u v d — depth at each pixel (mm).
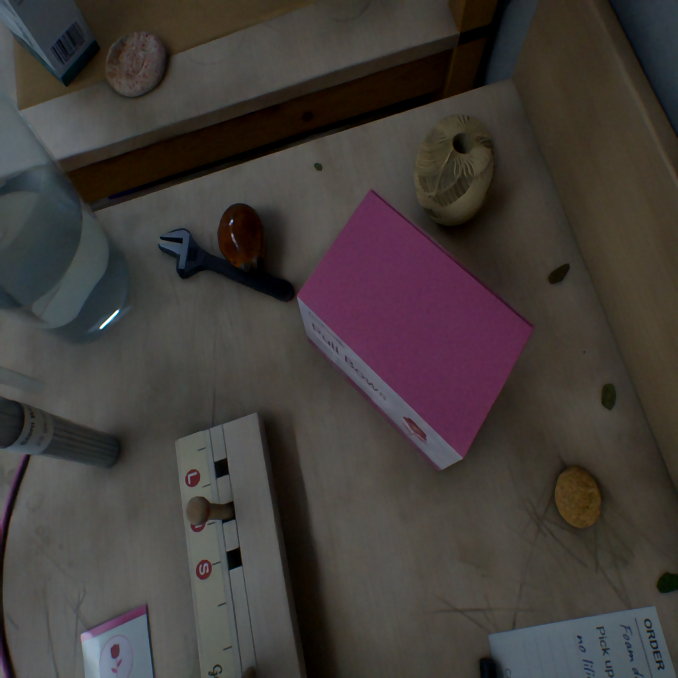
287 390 406
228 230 403
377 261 334
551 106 420
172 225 461
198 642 329
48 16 469
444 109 476
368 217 345
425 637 346
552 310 408
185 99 504
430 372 309
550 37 403
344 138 475
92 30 542
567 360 395
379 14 518
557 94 408
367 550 365
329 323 324
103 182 550
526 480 371
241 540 346
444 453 319
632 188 341
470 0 475
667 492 361
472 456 379
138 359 424
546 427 381
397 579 358
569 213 425
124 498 390
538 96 438
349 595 357
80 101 514
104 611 367
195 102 502
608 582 347
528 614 345
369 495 377
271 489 362
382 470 381
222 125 530
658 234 326
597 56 351
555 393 388
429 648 343
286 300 426
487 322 316
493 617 346
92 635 361
